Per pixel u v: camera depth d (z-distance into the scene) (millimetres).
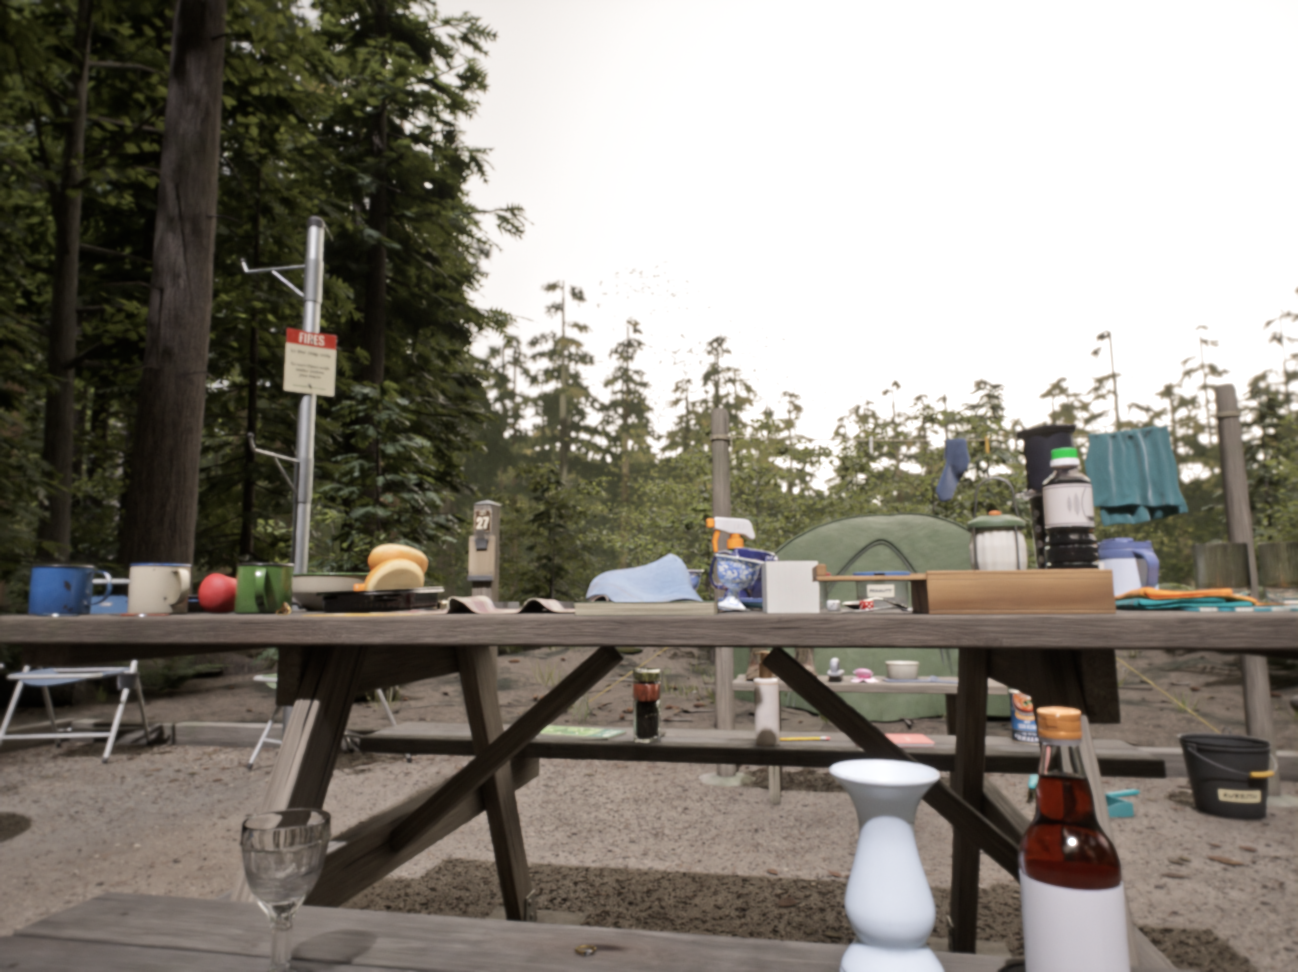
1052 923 585
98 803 3218
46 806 3168
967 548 5718
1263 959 1778
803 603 1181
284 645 1187
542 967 755
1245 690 3226
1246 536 3267
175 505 7534
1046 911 589
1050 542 1128
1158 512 3392
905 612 1150
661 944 804
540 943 808
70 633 1183
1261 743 3017
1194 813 2974
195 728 4513
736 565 1247
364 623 1097
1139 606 1139
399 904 2130
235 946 805
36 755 4236
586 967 755
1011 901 2125
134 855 2555
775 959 769
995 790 1602
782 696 5449
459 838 2716
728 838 2698
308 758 1125
